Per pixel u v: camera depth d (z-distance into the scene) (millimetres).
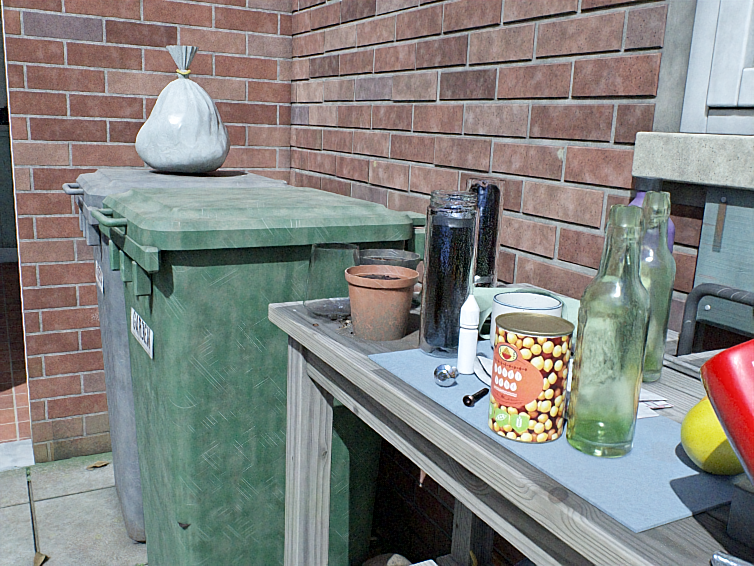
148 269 1192
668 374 910
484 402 779
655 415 761
